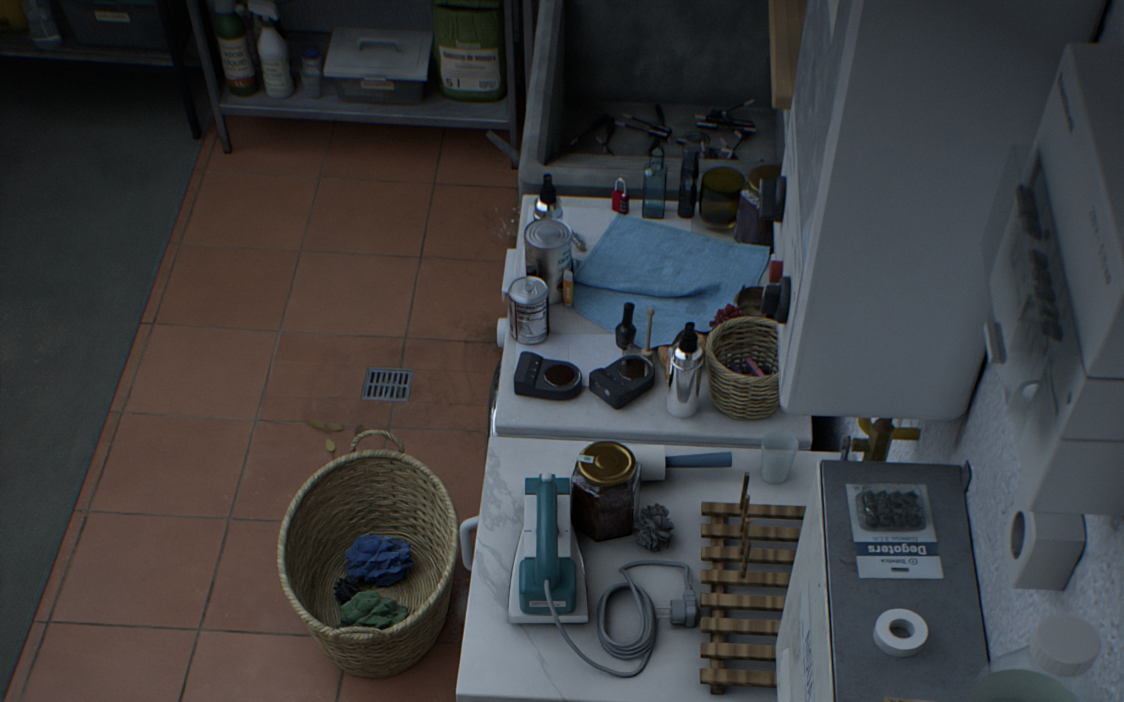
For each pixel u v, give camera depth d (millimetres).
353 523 3067
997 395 1317
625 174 2483
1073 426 893
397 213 3793
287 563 2822
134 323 3506
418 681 2878
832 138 1166
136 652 2911
